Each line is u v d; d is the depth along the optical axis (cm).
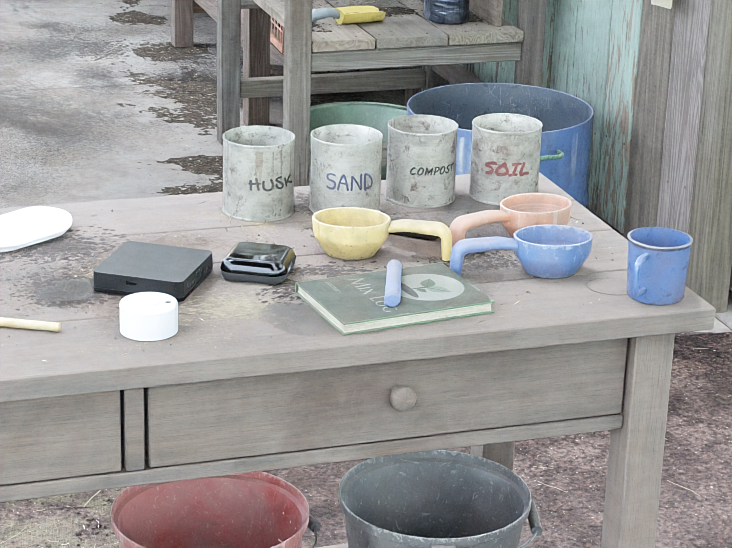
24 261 249.9
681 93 453.2
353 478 274.4
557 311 239.1
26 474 224.6
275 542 272.1
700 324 241.9
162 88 631.5
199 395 228.1
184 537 275.0
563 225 254.0
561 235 254.3
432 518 282.8
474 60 509.2
